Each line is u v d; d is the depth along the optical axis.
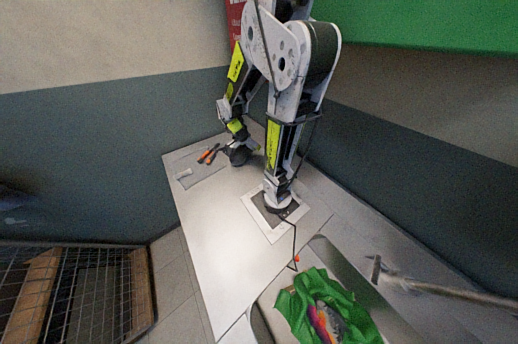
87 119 0.389
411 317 0.271
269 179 0.292
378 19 0.107
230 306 0.279
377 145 0.251
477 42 0.080
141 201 0.724
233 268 0.323
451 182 0.195
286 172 0.296
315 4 0.135
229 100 0.261
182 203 0.440
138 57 0.368
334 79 0.257
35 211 0.463
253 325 0.275
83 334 0.570
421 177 0.220
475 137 0.161
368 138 0.257
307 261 0.480
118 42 0.331
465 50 0.085
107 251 0.830
